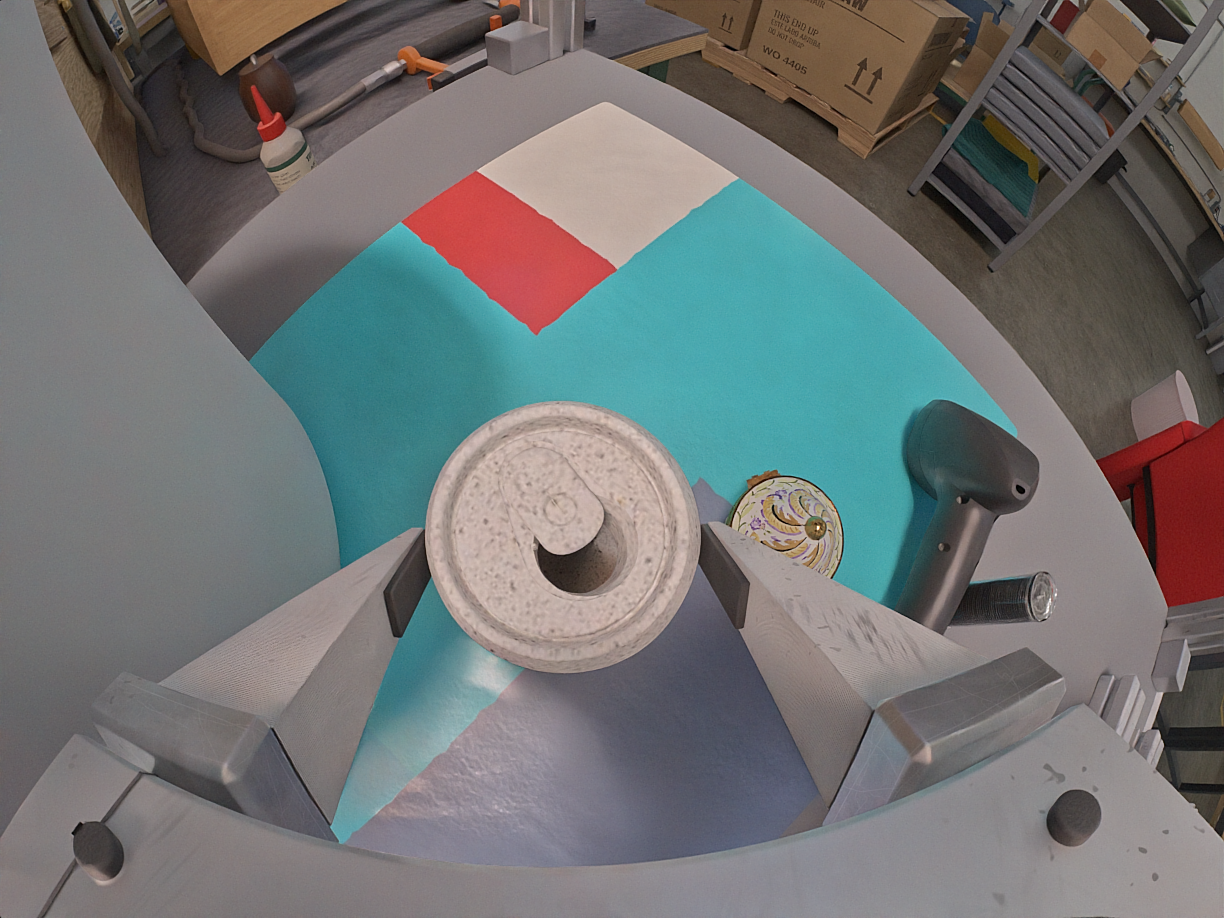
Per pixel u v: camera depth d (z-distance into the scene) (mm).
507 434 107
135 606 59
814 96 1395
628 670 197
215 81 451
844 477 229
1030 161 1358
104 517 52
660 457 106
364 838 160
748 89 1536
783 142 1436
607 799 179
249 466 120
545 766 182
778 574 90
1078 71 1626
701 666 200
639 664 198
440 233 252
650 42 468
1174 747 670
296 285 238
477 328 236
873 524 224
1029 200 1182
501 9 428
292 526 145
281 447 152
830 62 1220
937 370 254
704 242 263
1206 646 155
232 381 123
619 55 454
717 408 234
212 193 360
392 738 178
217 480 99
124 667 52
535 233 256
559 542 101
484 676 191
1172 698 934
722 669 200
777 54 1337
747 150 295
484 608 99
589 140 283
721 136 297
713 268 258
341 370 225
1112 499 247
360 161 270
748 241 266
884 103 1208
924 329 262
